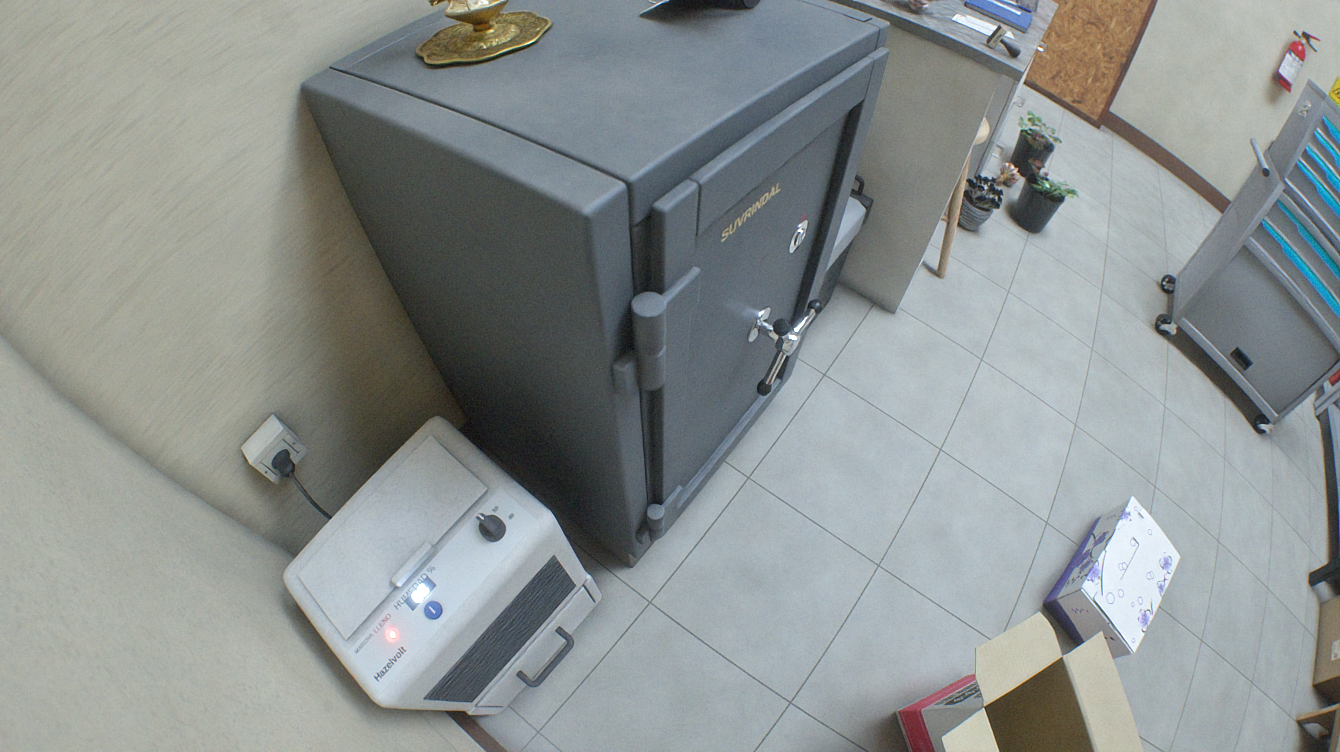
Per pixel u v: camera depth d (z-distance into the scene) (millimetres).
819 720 880
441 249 484
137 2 225
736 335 678
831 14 499
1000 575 1015
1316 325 840
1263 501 1056
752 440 1186
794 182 547
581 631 969
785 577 1029
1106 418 1222
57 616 171
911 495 1117
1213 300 1165
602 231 320
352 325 704
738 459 1162
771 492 1123
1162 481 1116
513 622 637
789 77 399
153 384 454
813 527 1083
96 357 368
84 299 330
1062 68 2120
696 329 551
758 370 890
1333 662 631
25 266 248
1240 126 1549
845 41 453
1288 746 612
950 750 561
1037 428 1205
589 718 883
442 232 452
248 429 619
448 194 390
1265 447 1161
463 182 360
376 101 389
